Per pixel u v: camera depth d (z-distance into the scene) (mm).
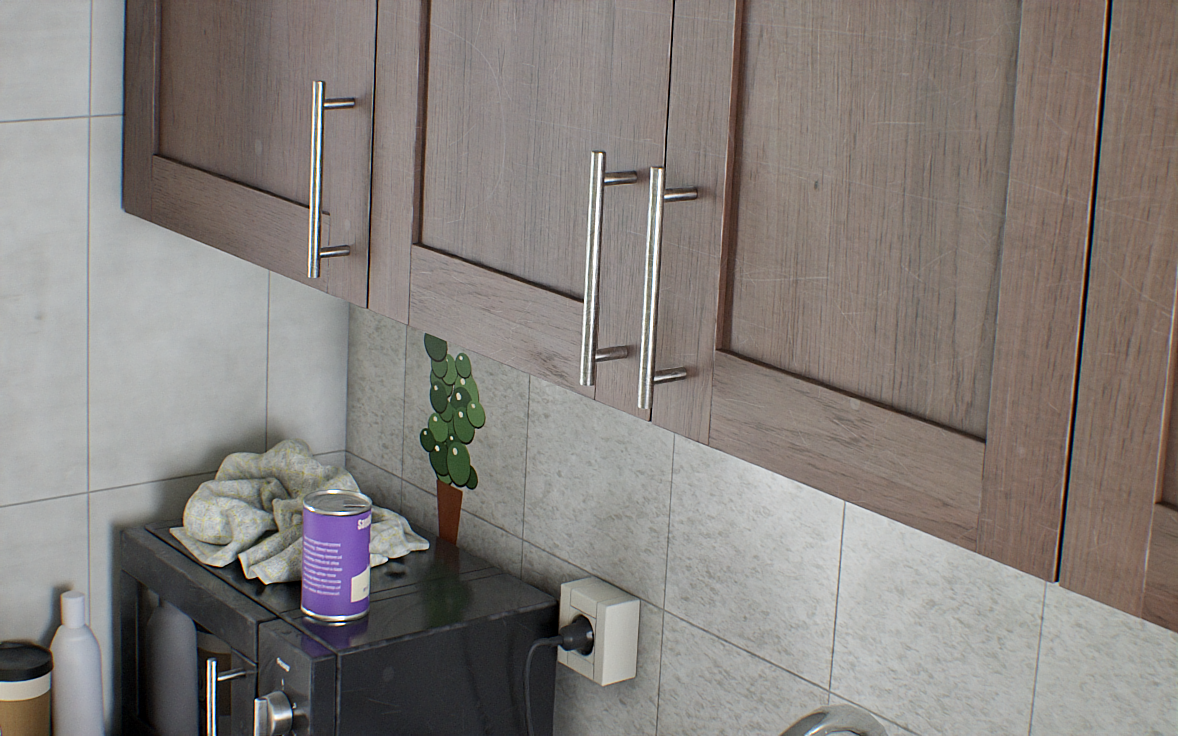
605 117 1714
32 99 2313
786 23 1541
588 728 2337
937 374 1456
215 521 2367
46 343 2382
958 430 1445
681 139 1632
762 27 1561
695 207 1626
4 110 2293
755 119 1576
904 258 1471
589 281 1668
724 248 1611
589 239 1662
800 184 1545
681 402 1660
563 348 1772
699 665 2179
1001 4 1380
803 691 2059
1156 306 1294
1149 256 1295
